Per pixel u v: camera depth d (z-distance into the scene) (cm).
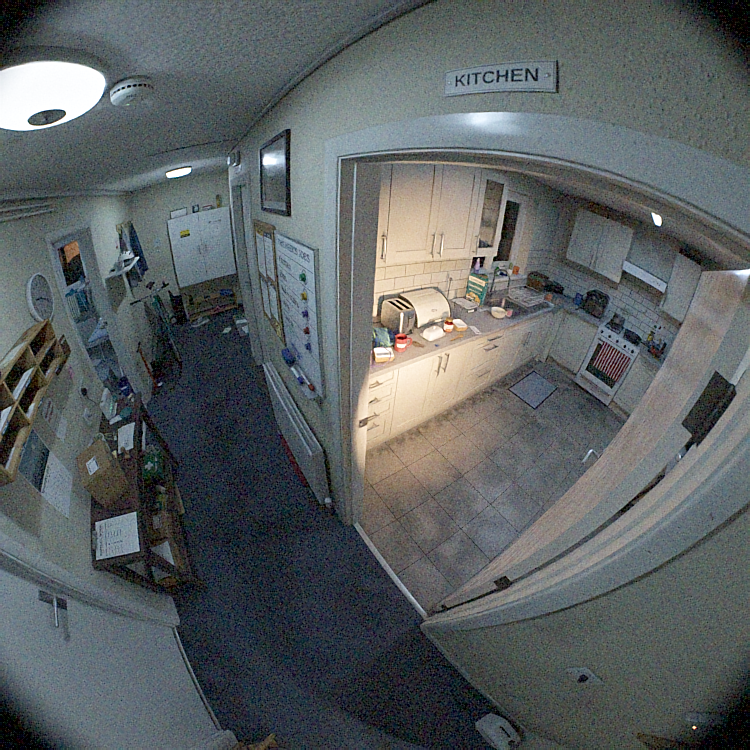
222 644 96.9
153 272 334.6
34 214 53.1
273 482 199.2
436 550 163.3
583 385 303.2
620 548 24.5
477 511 186.7
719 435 13.9
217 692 68.3
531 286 324.1
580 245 270.0
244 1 13.1
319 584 141.6
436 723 65.2
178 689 53.9
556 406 281.8
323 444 149.0
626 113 10.9
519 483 204.8
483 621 58.9
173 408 248.9
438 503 193.0
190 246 335.4
